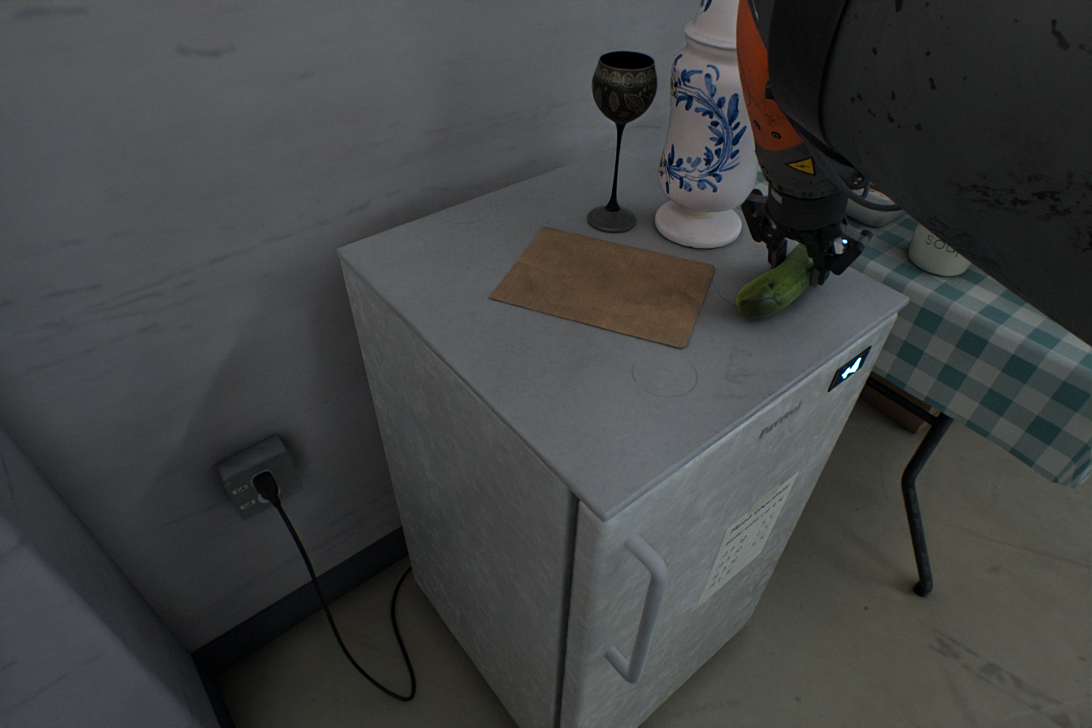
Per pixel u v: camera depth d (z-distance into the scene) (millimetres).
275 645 1290
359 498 1241
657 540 660
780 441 748
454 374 678
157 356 833
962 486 1603
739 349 691
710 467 642
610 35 1017
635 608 743
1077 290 121
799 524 1516
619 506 546
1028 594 1398
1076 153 104
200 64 688
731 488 726
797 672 1270
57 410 790
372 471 1222
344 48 772
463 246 825
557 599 717
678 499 633
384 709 1208
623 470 572
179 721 907
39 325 726
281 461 1005
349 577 1355
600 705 891
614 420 614
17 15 578
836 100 143
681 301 747
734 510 784
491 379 651
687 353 685
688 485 629
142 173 709
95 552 871
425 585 1294
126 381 825
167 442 910
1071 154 105
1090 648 1315
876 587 1404
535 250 819
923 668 1280
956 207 132
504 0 870
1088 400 828
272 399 985
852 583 1409
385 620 1331
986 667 1284
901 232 1055
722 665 1278
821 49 135
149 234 747
